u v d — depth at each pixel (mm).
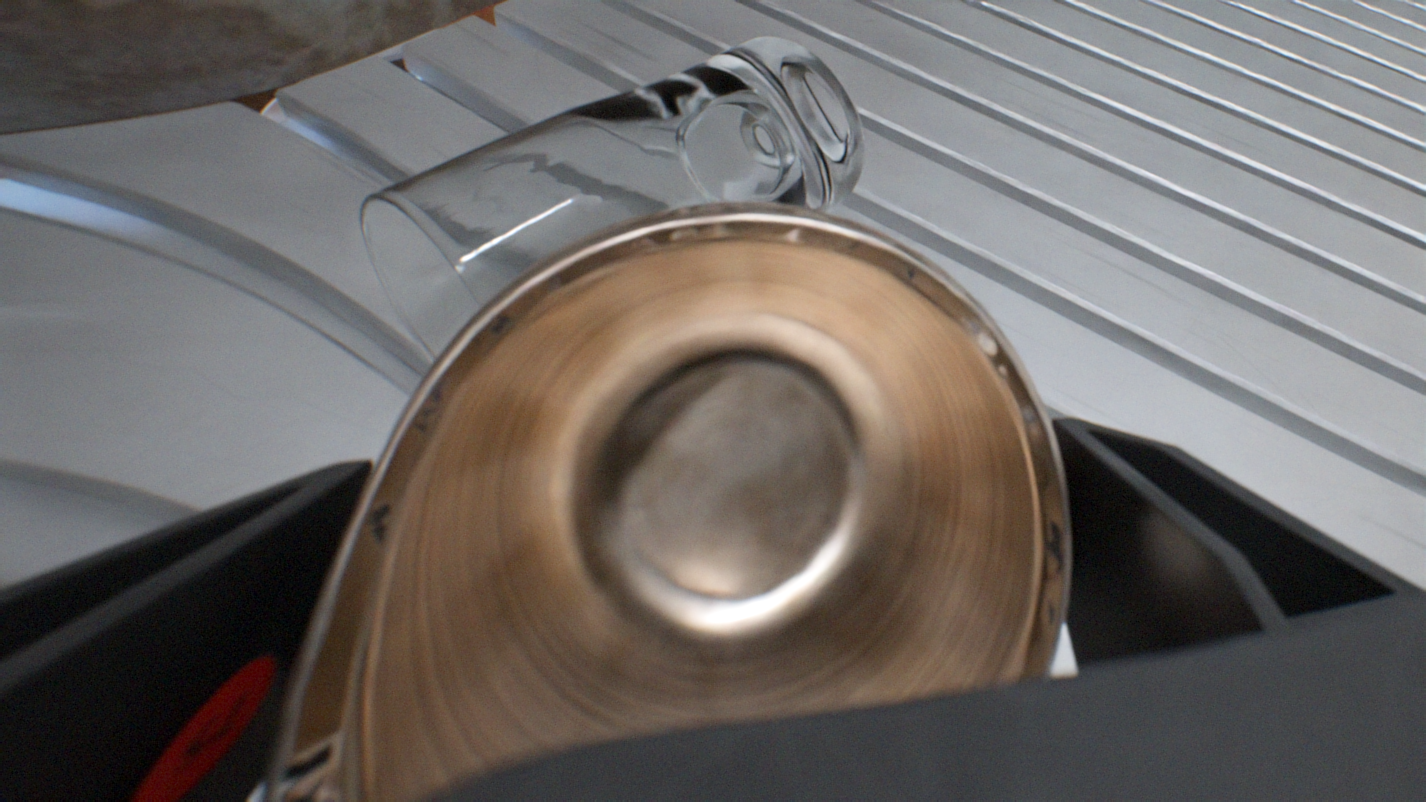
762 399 137
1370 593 79
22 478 168
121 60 230
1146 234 292
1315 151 365
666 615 123
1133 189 312
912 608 122
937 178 292
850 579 132
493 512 105
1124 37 415
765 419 136
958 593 115
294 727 63
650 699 110
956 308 87
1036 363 235
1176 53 413
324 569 75
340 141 252
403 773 72
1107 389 233
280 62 254
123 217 224
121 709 62
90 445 170
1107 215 296
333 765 64
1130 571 81
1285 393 246
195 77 240
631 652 116
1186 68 402
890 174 288
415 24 289
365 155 249
